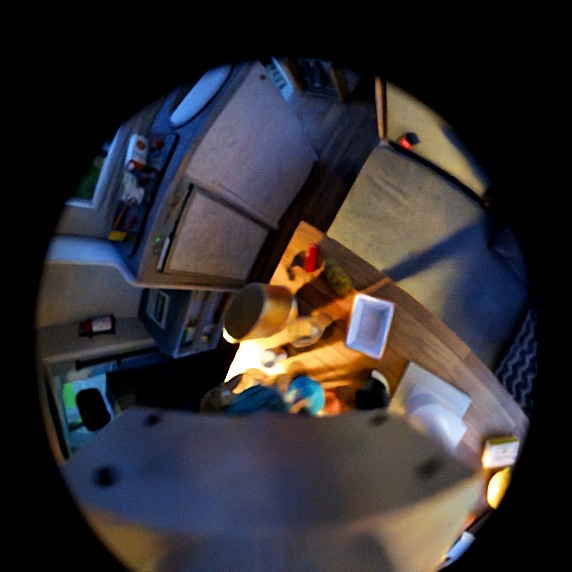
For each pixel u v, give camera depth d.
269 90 0.627
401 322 0.463
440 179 0.551
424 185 0.583
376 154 0.641
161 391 1.310
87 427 0.776
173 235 0.840
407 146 0.538
